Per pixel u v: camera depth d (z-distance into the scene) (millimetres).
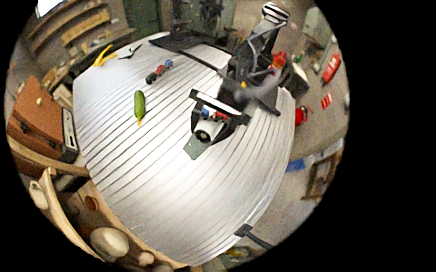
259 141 313
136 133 360
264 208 148
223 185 245
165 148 328
